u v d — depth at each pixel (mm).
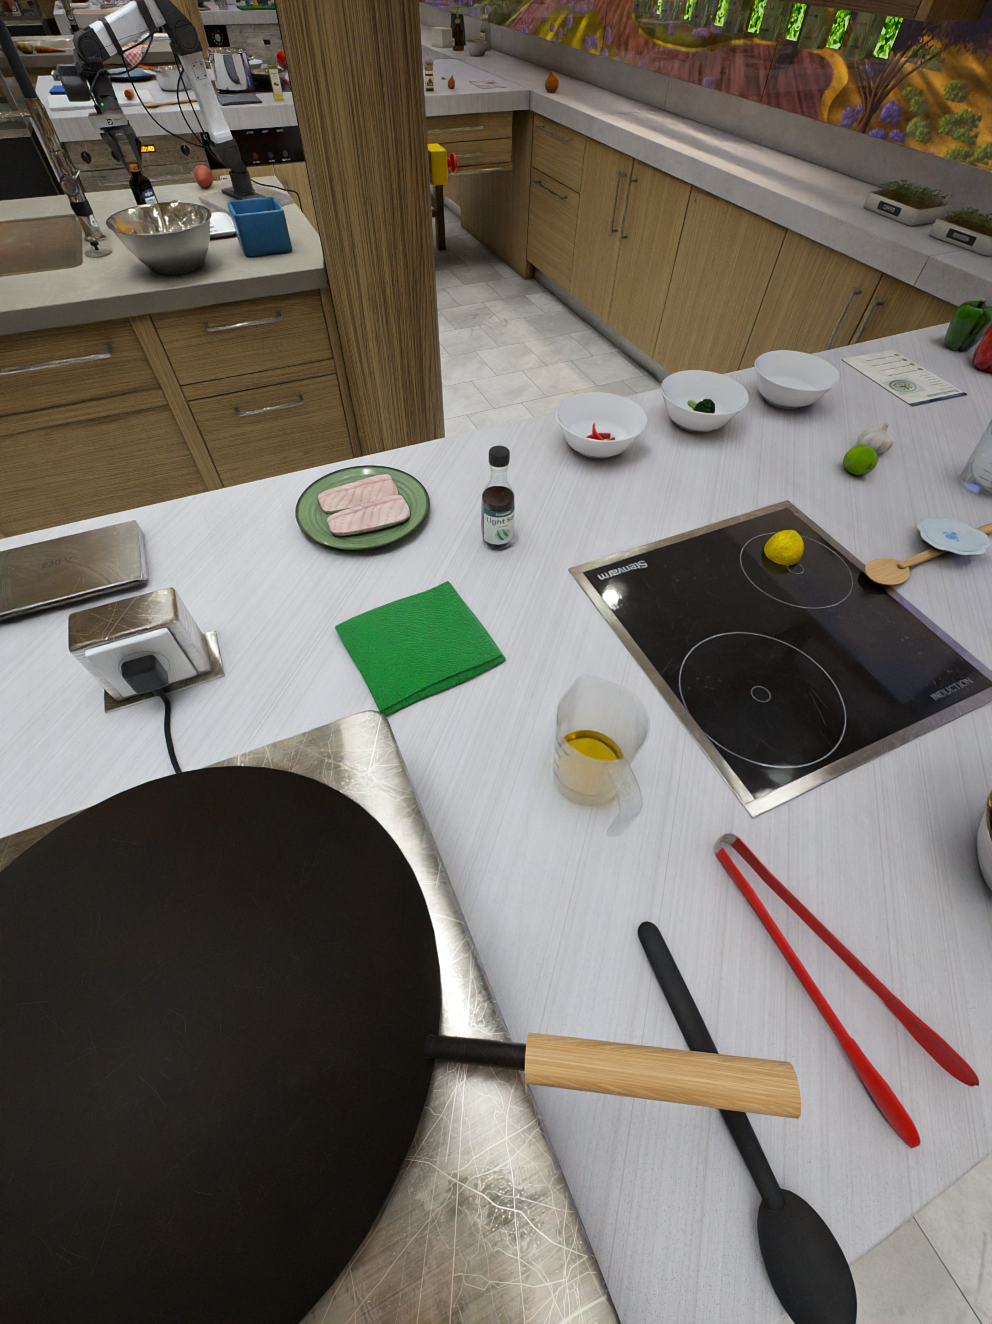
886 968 531
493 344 3277
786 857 592
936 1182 441
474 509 926
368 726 534
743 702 705
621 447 970
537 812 616
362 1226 318
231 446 1865
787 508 939
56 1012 420
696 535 893
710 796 631
